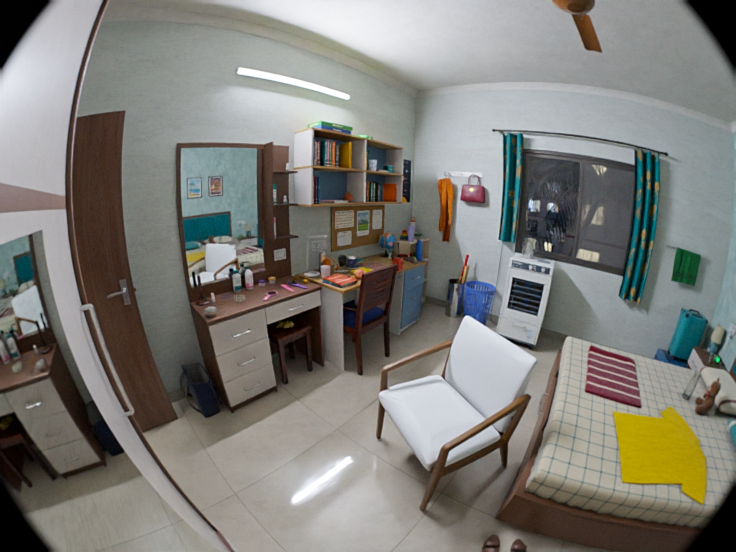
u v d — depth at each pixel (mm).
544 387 1968
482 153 2869
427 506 1099
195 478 1101
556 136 2257
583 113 1967
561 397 1219
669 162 1425
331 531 952
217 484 1108
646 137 1544
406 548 859
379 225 3176
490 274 3156
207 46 1263
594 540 539
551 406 1257
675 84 832
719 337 972
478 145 2873
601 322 2327
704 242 1280
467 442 1051
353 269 2620
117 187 1021
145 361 1310
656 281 1807
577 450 848
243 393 1728
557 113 2163
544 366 2261
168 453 1208
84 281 959
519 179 2564
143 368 1301
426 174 3413
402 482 1265
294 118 2025
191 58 1221
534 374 2162
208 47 1273
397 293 2832
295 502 1101
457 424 1139
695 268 1374
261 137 1859
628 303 2078
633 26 603
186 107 1348
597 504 595
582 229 2358
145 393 1314
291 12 1325
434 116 3120
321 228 2547
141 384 1291
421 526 980
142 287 1420
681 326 1475
